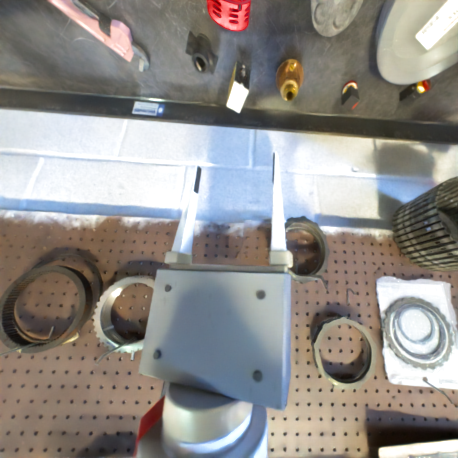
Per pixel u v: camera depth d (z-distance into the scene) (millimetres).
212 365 111
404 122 539
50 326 340
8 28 369
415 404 342
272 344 104
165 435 99
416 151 531
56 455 295
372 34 355
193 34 366
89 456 297
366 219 467
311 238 413
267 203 461
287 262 121
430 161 525
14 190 432
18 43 393
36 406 309
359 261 406
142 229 395
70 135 478
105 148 475
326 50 383
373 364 336
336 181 490
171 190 456
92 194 441
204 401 100
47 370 322
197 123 502
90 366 328
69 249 376
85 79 461
